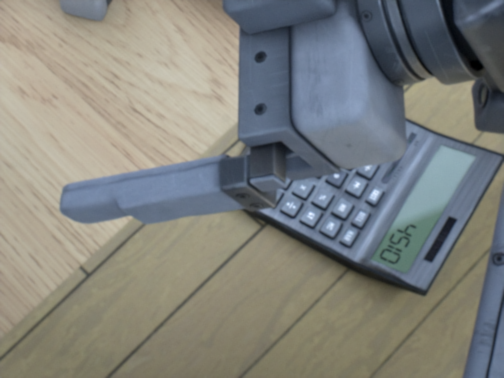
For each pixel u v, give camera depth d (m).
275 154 0.454
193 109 0.848
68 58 0.877
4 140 0.849
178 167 0.472
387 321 0.762
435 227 0.764
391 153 0.461
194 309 0.776
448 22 0.442
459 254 0.779
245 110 0.454
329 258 0.785
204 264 0.790
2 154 0.843
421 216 0.772
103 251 0.801
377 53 0.451
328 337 0.760
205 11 0.887
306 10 0.449
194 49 0.872
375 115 0.443
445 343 0.752
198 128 0.840
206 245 0.797
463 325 0.757
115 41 0.881
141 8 0.893
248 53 0.464
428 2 0.434
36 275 0.798
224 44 0.872
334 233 0.776
